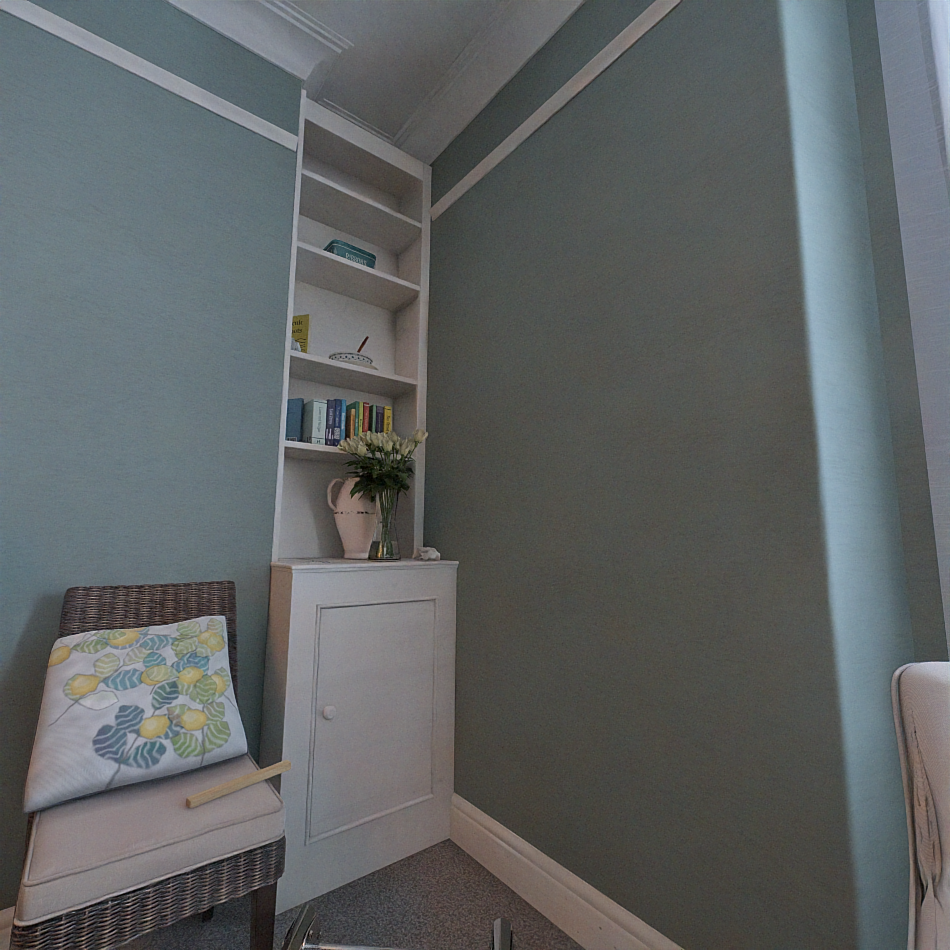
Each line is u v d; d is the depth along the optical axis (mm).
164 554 1468
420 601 1760
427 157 2300
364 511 1885
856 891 878
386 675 1651
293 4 1751
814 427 992
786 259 1060
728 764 1060
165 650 1209
